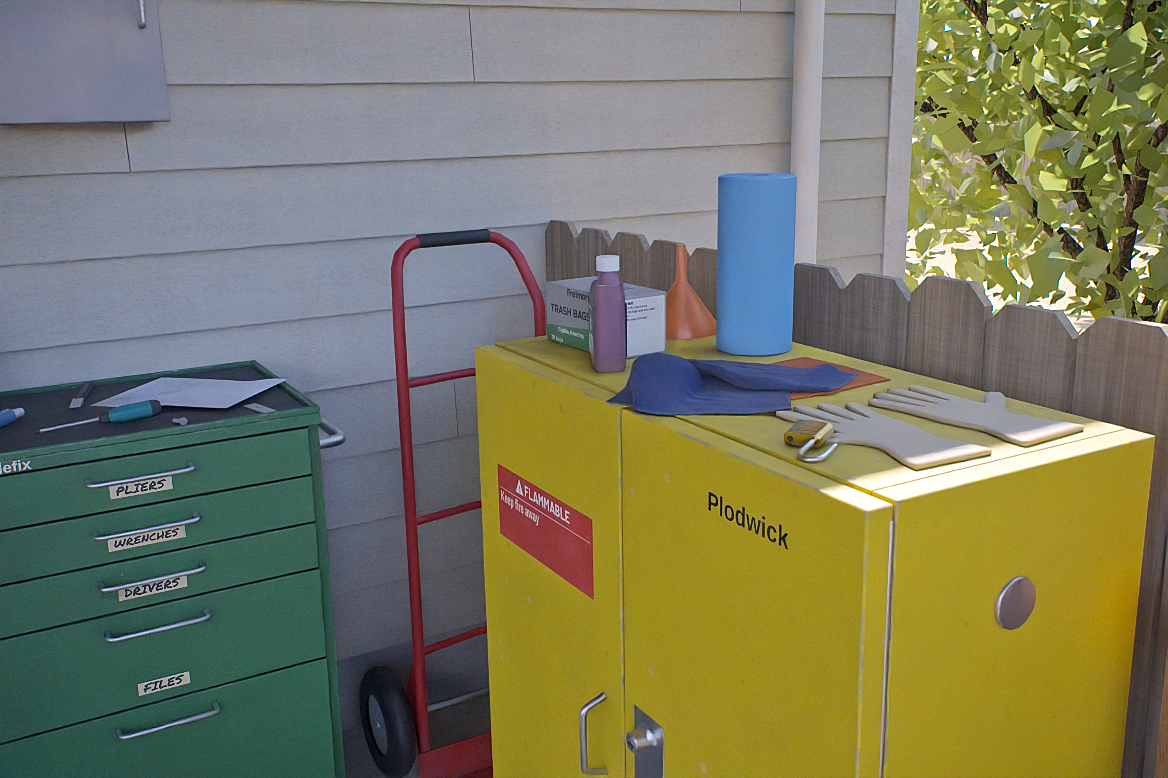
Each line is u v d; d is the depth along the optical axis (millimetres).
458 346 2686
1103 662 1322
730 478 1264
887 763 1165
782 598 1212
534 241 2736
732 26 2896
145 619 1953
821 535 1142
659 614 1440
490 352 1785
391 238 2556
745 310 1691
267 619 2063
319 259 2481
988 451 1222
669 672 1438
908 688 1158
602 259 1592
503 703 1930
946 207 4500
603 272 1600
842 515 1110
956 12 4103
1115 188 3716
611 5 2703
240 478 1985
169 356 2364
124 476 1886
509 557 1824
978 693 1218
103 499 1877
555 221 2682
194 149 2301
